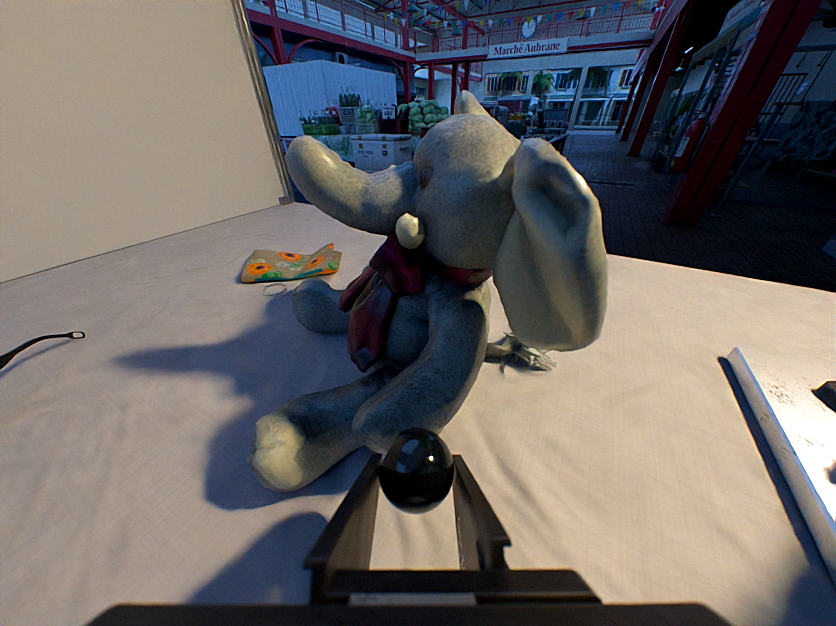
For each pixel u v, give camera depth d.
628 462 0.187
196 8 0.500
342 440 0.174
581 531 0.156
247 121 0.623
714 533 0.154
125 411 0.222
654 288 0.374
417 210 0.156
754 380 0.224
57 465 0.187
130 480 0.179
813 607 0.130
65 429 0.209
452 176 0.138
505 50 15.021
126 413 0.220
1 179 0.378
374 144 2.724
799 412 0.198
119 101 0.451
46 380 0.248
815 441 0.181
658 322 0.313
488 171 0.131
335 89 4.173
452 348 0.166
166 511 0.165
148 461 0.189
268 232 0.566
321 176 0.152
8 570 0.143
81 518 0.162
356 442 0.180
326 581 0.051
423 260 0.177
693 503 0.166
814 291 0.365
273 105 4.599
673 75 20.787
